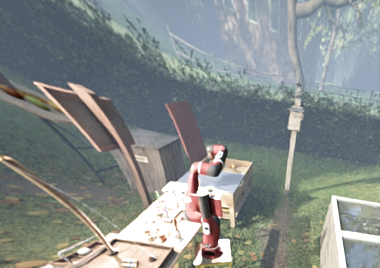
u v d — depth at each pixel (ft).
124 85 18.350
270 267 8.860
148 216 6.408
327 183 15.863
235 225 10.451
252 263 8.934
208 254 6.333
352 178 17.111
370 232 8.161
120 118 7.121
